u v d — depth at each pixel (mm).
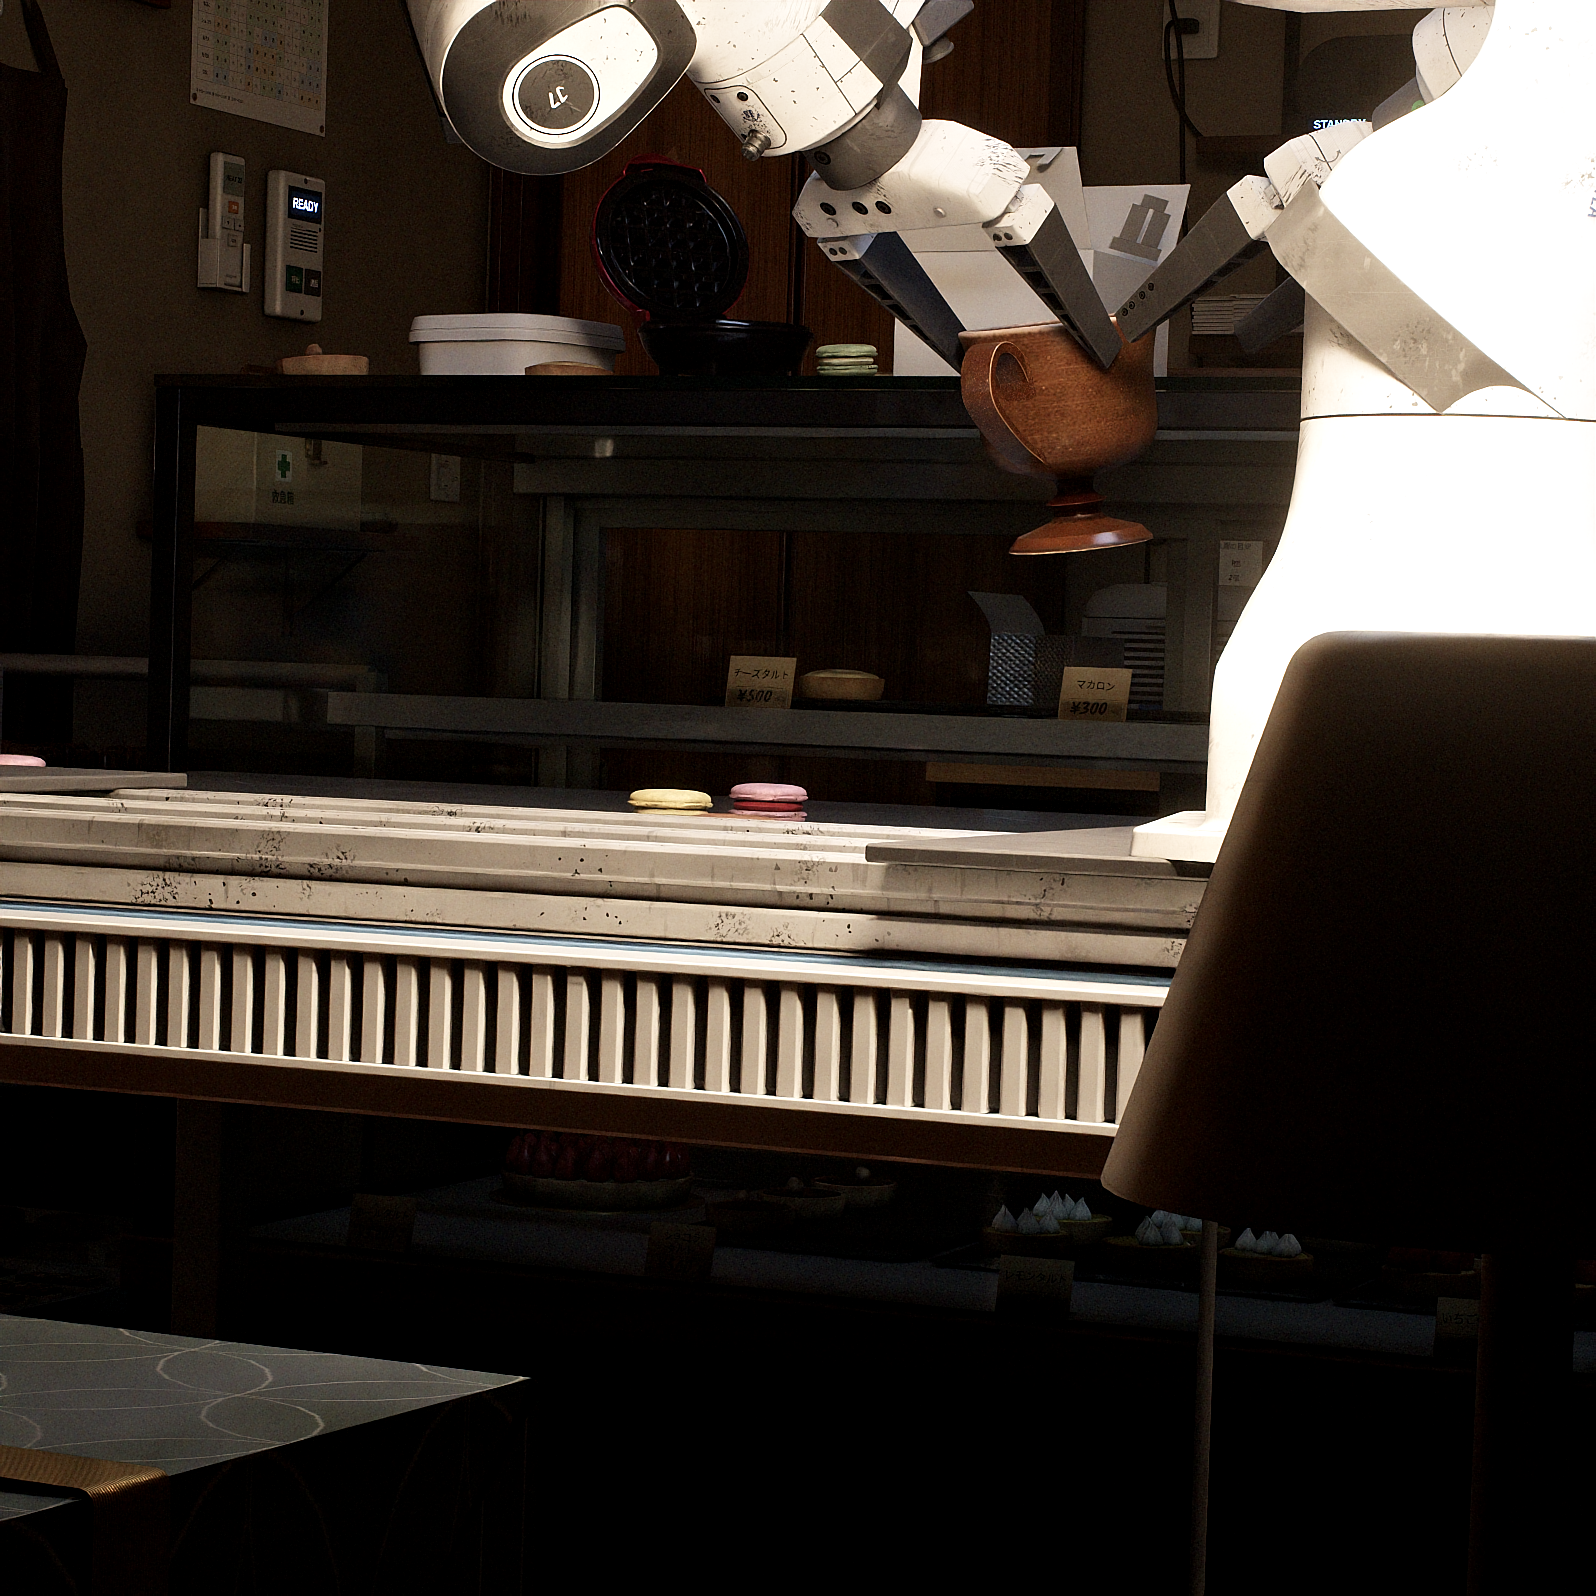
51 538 4362
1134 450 1932
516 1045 1329
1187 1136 438
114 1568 383
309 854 1408
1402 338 1313
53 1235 3769
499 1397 445
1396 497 1310
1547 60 1296
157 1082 1433
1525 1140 415
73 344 4381
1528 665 429
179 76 4673
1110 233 3044
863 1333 2833
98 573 4569
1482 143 1303
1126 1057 1240
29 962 1407
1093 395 1912
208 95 4728
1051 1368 2777
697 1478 2900
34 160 4325
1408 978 424
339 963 1355
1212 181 4945
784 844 1453
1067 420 1912
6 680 4265
